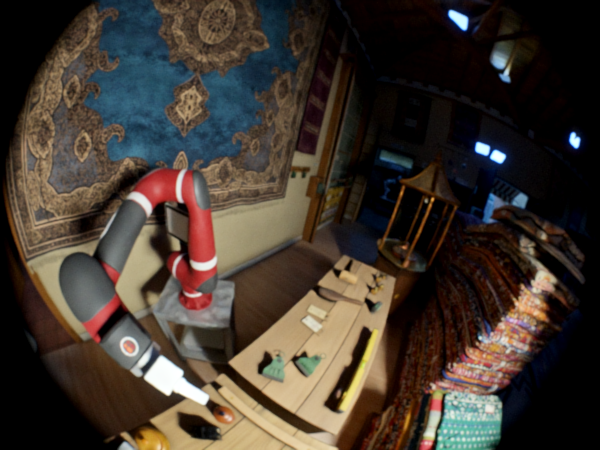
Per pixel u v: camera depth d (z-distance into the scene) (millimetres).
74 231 476
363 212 6153
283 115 1746
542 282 248
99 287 120
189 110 949
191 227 494
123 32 275
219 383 404
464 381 437
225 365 1005
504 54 888
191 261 551
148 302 1114
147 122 736
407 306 2056
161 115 806
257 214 2096
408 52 2457
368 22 1905
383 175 6941
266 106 1511
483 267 773
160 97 736
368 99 3519
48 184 261
